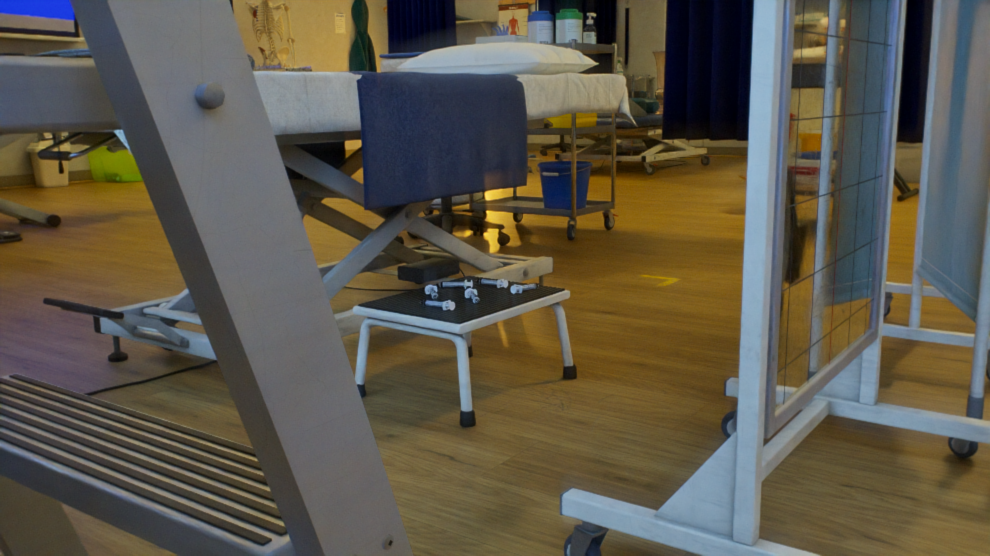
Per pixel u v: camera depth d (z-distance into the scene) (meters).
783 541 1.316
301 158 2.153
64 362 2.286
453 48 2.990
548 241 4.082
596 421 1.812
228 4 0.335
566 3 8.952
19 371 2.215
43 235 4.513
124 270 3.533
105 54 0.312
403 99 2.154
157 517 0.457
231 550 0.424
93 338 2.515
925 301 2.803
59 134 4.969
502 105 2.482
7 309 2.889
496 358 2.261
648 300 2.875
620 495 1.475
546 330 2.525
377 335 2.500
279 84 1.850
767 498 1.456
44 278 3.395
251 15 8.363
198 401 1.971
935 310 2.686
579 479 1.539
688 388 2.007
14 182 7.055
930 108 1.954
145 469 0.507
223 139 0.339
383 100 2.100
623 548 1.302
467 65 2.907
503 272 2.711
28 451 0.537
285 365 0.376
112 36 0.304
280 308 0.371
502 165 2.501
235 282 0.351
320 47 9.511
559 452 1.657
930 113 1.956
